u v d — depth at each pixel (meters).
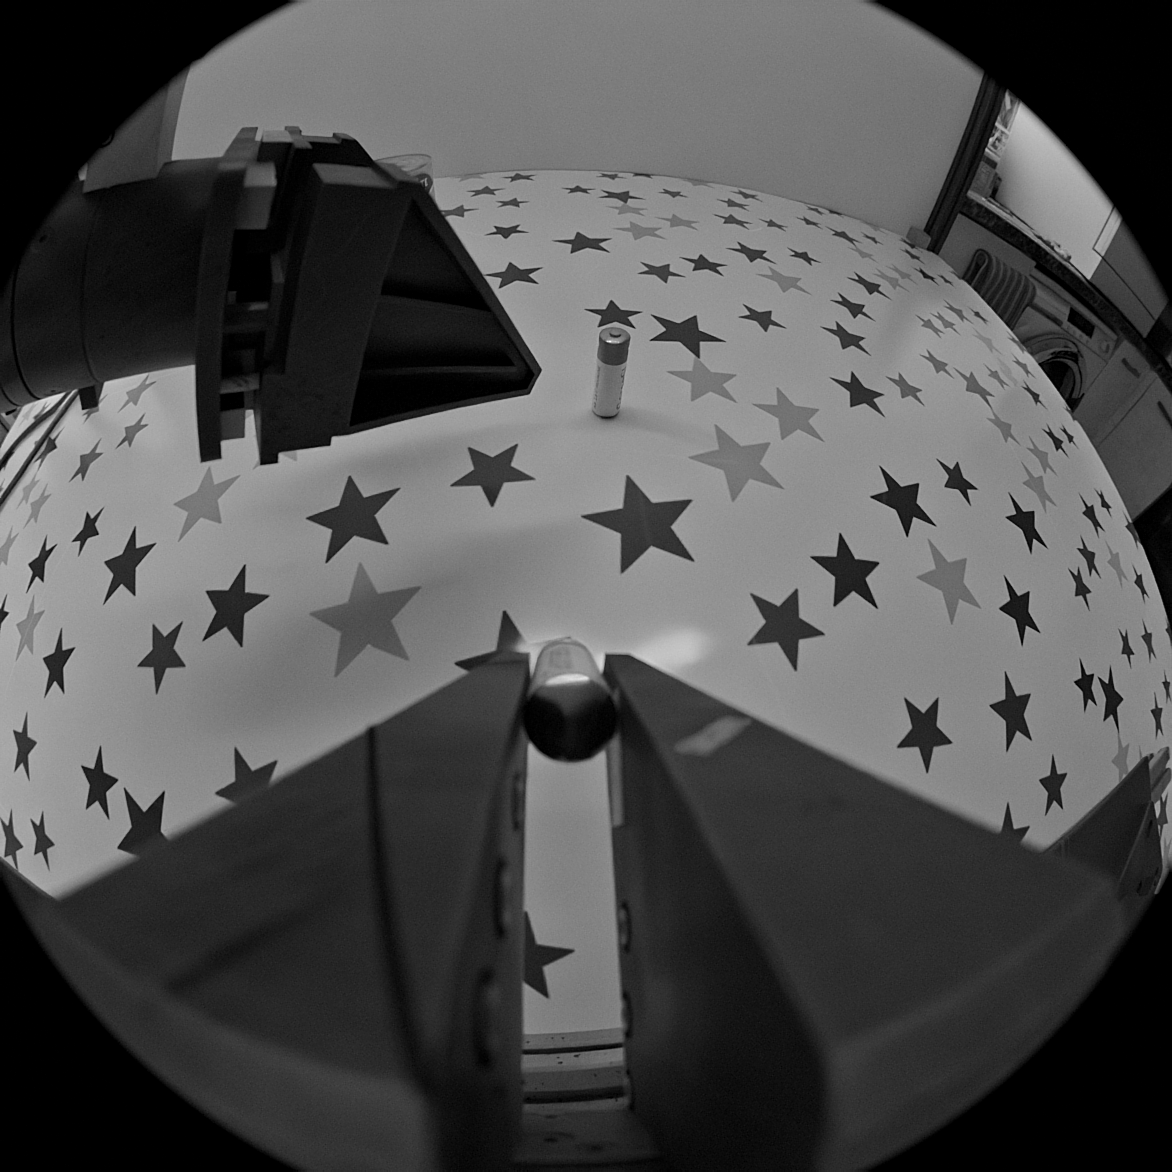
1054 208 0.492
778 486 0.229
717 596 0.200
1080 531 0.247
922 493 0.238
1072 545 0.238
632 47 0.288
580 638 0.188
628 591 0.198
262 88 0.235
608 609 0.194
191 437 0.229
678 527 0.214
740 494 0.224
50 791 0.123
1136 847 0.094
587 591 0.197
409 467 0.221
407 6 0.196
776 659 0.188
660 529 0.212
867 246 0.431
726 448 0.237
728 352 0.276
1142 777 0.121
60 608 0.171
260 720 0.163
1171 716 0.172
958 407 0.286
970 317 0.388
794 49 0.258
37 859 0.100
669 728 0.053
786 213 0.442
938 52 0.174
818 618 0.198
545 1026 0.121
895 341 0.316
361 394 0.116
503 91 0.339
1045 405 0.328
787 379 0.270
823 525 0.220
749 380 0.265
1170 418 0.546
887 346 0.310
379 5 0.183
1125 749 0.164
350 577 0.194
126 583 0.183
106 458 0.223
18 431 0.248
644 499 0.219
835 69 0.271
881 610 0.201
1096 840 0.110
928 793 0.163
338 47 0.224
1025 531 0.236
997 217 0.432
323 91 0.277
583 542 0.207
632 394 0.251
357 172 0.064
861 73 0.264
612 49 0.292
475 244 0.334
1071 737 0.171
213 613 0.181
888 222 0.484
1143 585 0.233
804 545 0.214
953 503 0.237
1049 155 0.384
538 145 0.417
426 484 0.217
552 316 0.282
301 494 0.212
